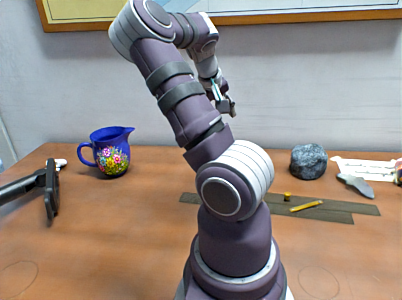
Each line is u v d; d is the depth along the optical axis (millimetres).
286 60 763
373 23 693
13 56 878
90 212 643
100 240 565
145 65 284
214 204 274
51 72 884
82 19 772
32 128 995
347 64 744
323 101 798
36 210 659
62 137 994
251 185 254
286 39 739
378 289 444
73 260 523
